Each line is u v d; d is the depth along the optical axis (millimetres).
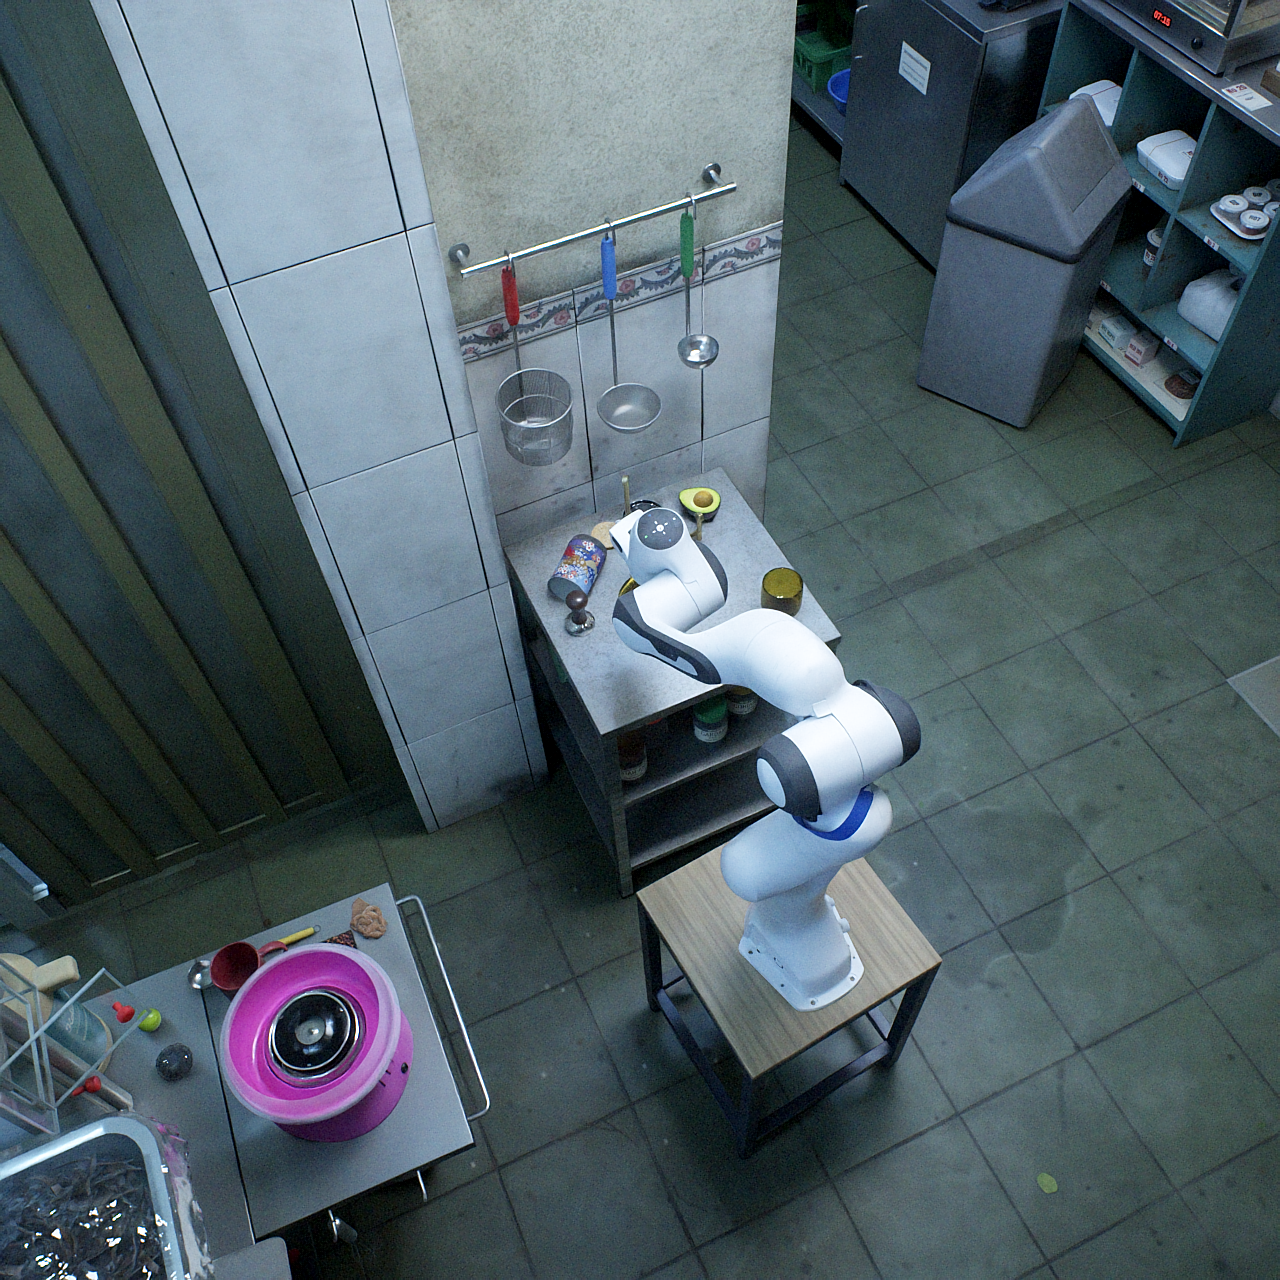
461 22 1643
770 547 2399
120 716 2404
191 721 2530
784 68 1913
